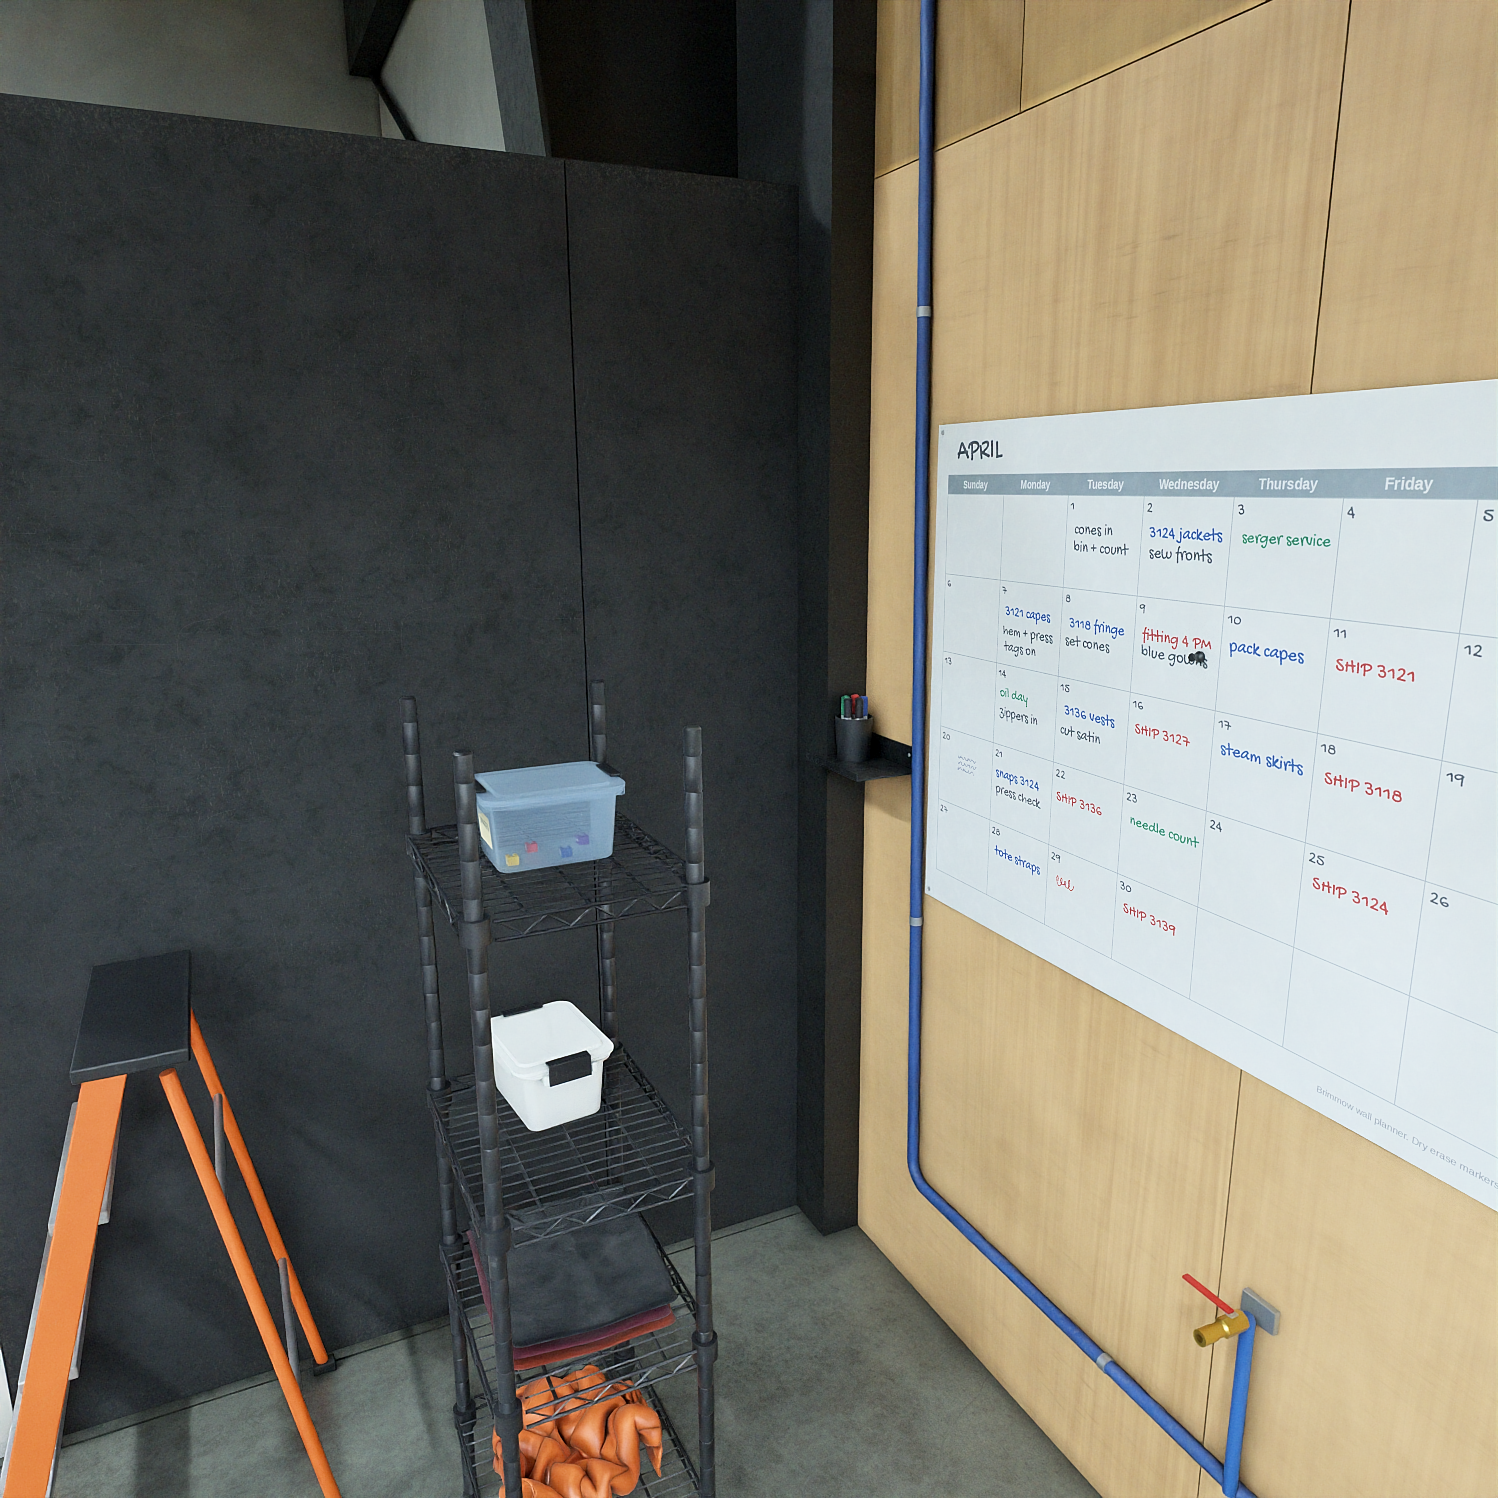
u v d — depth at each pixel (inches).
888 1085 103.76
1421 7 50.31
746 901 105.35
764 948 107.30
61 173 71.83
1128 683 70.52
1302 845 60.27
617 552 92.96
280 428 80.25
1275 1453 66.89
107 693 78.94
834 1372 93.79
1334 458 56.16
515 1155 67.30
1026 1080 84.87
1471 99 48.82
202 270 76.23
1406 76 51.23
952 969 92.23
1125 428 68.46
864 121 88.79
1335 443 56.02
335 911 88.95
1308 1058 61.39
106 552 77.17
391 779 88.74
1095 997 76.90
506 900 94.98
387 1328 98.32
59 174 71.79
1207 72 60.81
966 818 87.67
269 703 83.69
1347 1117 59.57
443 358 84.03
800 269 94.49
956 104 80.00
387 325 81.91
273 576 82.03
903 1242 104.39
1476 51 48.43
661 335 90.84
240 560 80.88
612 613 93.85
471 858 55.49
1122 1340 78.19
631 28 100.45
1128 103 65.94
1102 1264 79.24
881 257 90.45
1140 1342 76.54
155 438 77.05
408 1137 95.52
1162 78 63.54
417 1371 94.28
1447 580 51.70
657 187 88.29
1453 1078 54.02
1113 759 72.43
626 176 87.09
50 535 75.56
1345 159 54.28
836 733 97.60
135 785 80.91
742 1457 85.70
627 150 102.46
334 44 276.57
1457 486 50.83
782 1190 114.28
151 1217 87.62
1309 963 60.68
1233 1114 67.00
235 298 77.41
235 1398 91.65
